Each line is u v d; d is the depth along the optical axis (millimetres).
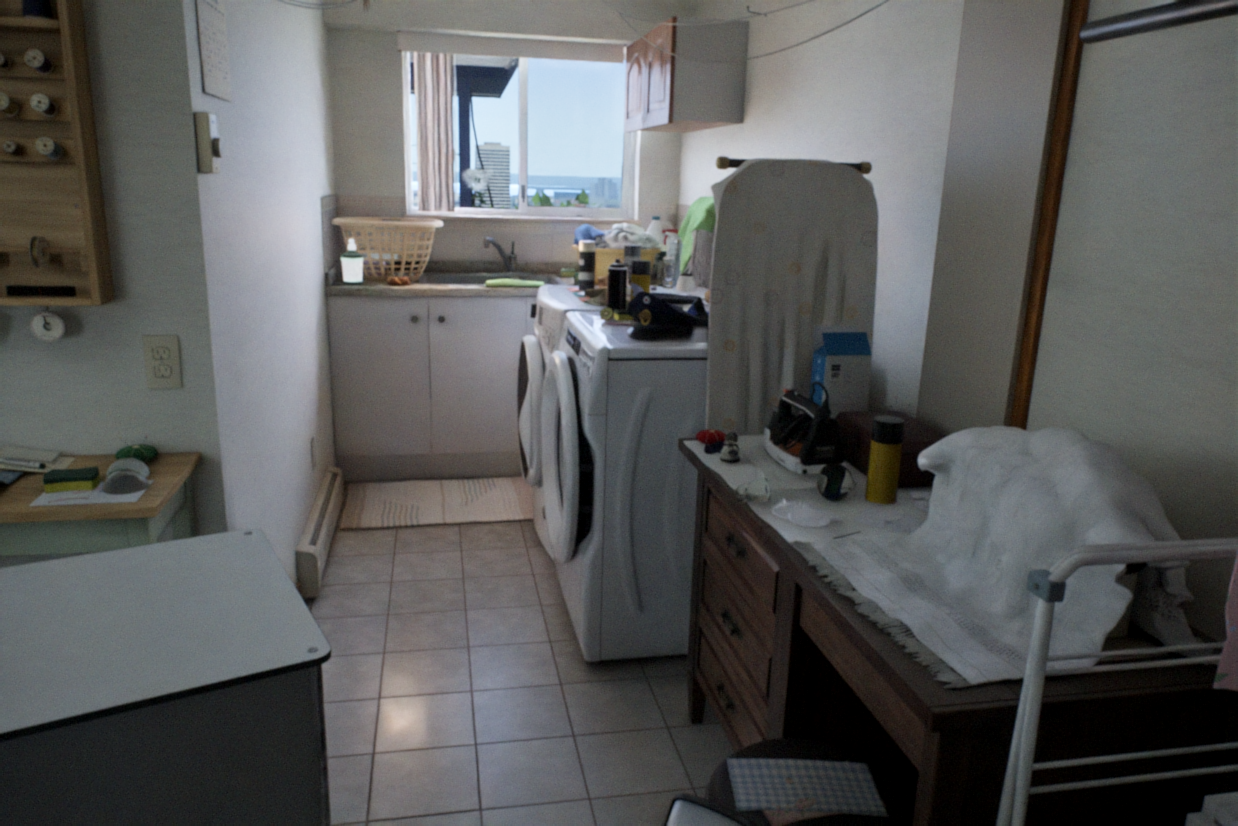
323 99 4034
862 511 1879
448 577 3273
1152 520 1279
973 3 2086
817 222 2434
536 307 3505
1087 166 1783
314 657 1016
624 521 2589
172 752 974
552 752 2294
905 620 1400
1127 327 1688
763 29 3501
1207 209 1508
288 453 2900
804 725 1758
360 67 4314
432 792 2132
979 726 1192
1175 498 1586
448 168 4507
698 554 2300
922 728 1266
